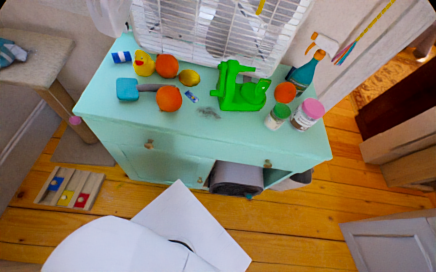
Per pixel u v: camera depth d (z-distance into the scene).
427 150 1.306
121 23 0.309
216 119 0.578
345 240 1.219
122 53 0.586
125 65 0.605
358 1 0.604
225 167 0.906
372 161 1.563
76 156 1.086
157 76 0.612
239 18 0.562
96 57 0.887
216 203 1.158
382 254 1.007
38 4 0.696
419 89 1.352
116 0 0.271
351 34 0.696
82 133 1.022
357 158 1.601
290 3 0.497
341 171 1.498
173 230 0.517
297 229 1.189
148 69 0.586
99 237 0.173
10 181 0.925
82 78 1.020
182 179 0.972
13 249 0.857
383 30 0.675
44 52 0.649
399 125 1.381
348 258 1.171
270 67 0.678
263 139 0.581
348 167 1.534
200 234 0.527
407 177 1.397
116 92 0.513
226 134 0.559
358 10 0.626
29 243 0.880
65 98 0.814
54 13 0.722
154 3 0.504
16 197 0.954
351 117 1.860
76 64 0.936
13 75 0.581
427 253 0.823
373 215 1.363
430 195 1.574
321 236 1.201
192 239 0.517
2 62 0.580
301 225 1.208
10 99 0.872
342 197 1.380
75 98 1.157
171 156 0.688
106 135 0.582
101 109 0.509
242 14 0.558
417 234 0.861
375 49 0.724
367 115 1.721
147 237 0.194
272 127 0.586
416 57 2.871
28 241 0.883
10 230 0.887
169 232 0.513
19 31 0.670
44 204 0.941
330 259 1.144
